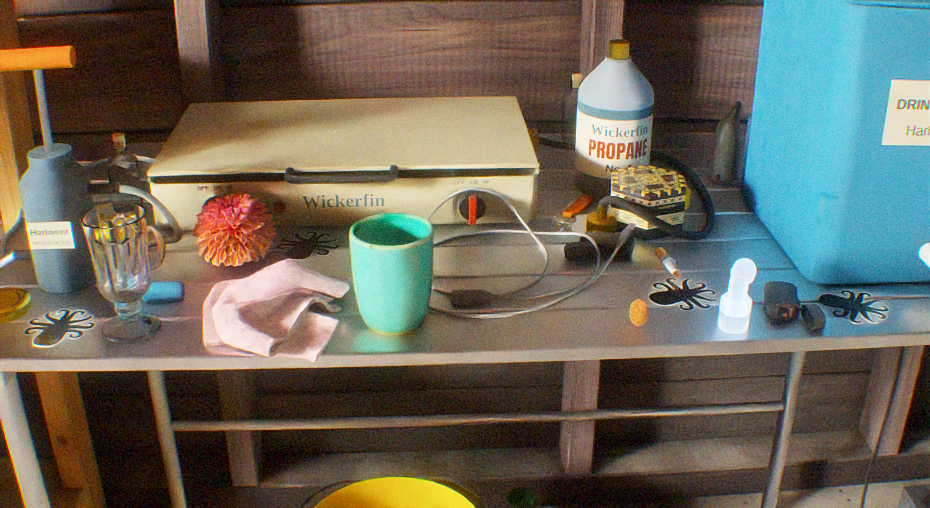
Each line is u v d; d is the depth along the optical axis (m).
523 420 1.688
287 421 1.663
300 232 1.189
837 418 1.953
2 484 1.660
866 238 1.052
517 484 1.835
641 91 1.236
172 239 1.128
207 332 0.968
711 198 1.296
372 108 1.367
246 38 1.546
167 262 1.114
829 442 1.924
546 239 1.178
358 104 1.384
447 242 1.168
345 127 1.295
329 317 1.007
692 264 1.122
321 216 1.192
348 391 1.844
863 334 0.983
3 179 1.414
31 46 1.519
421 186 1.184
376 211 1.194
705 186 1.333
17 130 1.407
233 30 1.538
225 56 1.555
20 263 1.108
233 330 0.927
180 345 0.954
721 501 1.874
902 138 1.003
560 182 1.339
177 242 1.162
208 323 0.984
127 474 1.812
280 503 1.819
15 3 1.487
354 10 1.540
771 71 1.168
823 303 1.040
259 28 1.541
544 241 1.173
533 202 1.205
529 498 1.768
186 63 1.454
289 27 1.544
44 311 1.008
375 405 1.855
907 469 1.901
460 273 1.097
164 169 1.160
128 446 1.861
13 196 1.427
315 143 1.240
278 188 1.172
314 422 1.664
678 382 1.885
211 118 1.330
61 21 1.507
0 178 1.413
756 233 1.199
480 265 1.115
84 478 1.668
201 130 1.285
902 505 1.809
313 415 1.856
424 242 0.939
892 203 1.036
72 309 1.013
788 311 1.000
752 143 1.246
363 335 0.976
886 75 0.972
